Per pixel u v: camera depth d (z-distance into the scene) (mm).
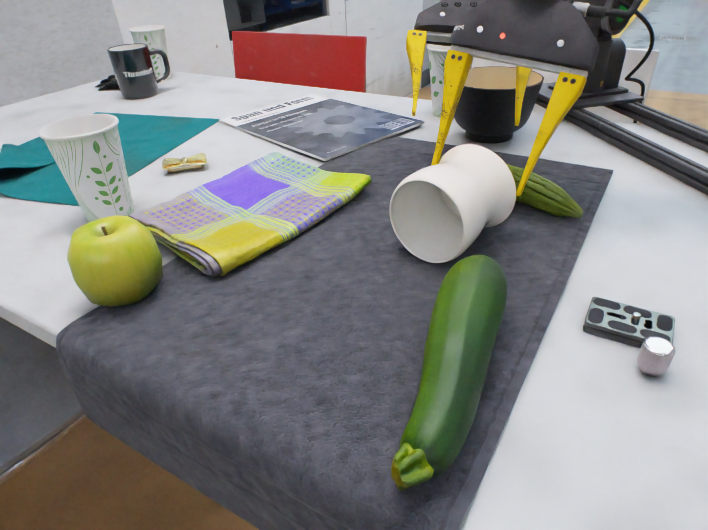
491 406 332
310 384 356
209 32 1973
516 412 332
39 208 629
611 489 284
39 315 445
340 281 459
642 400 335
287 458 308
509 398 337
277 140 774
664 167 625
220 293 452
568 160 674
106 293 419
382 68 3199
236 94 1040
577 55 434
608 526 267
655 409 329
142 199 636
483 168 465
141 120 915
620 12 425
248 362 377
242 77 1397
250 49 1350
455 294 355
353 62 1225
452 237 497
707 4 6461
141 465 1164
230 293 452
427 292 439
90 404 435
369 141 745
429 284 449
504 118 694
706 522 267
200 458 360
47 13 1460
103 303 428
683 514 271
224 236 504
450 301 353
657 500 278
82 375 410
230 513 1056
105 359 389
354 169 673
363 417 330
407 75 3522
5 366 818
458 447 279
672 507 274
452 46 494
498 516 275
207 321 420
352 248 506
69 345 409
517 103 529
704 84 3495
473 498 284
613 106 833
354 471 295
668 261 468
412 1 3314
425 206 509
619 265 466
